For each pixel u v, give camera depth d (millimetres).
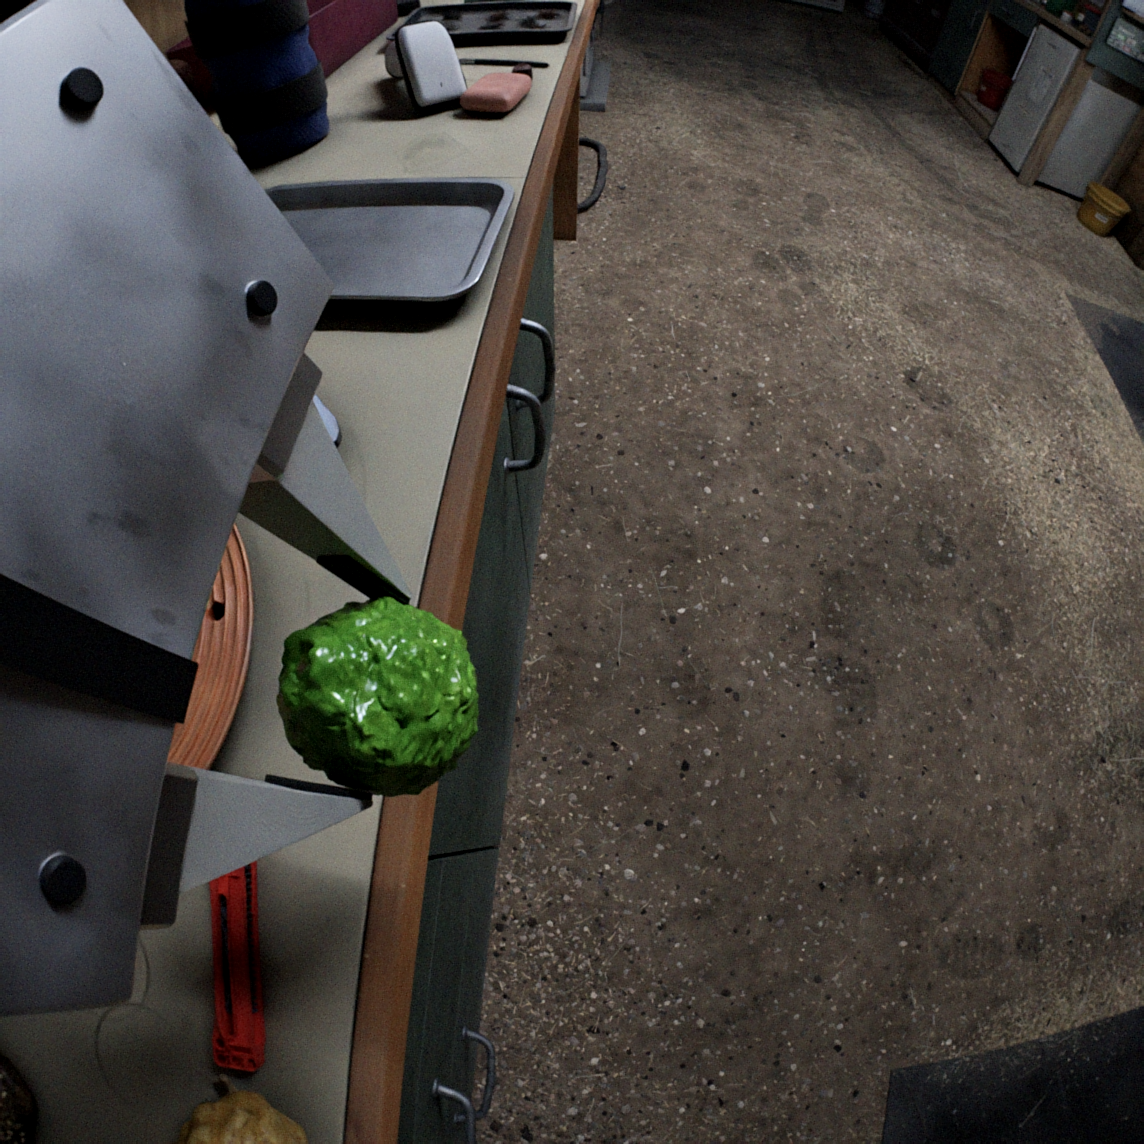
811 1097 790
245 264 81
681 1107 797
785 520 1311
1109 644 1166
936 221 1954
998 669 1148
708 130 2195
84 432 58
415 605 304
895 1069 798
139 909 61
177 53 558
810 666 1161
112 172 55
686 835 1023
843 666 1160
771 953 922
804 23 3361
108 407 61
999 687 1130
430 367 376
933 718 1106
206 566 78
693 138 2145
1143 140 1736
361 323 397
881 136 2318
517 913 962
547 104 572
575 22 753
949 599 1224
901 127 2411
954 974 873
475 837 639
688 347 1546
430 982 426
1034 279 1831
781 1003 879
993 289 1767
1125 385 1590
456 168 499
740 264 1725
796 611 1214
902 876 970
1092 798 1004
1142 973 806
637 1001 891
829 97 2524
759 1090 804
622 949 934
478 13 779
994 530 1306
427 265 422
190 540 75
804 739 1096
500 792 862
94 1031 197
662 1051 848
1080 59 1548
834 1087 795
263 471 107
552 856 1008
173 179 65
